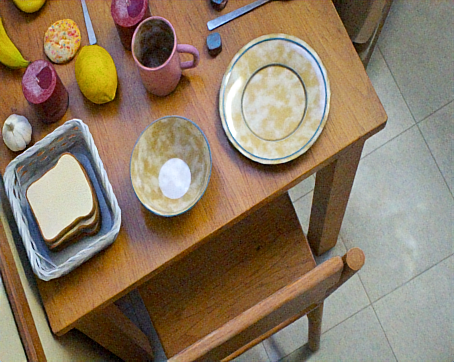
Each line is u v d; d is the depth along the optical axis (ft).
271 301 3.304
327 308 6.086
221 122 4.028
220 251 4.859
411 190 6.085
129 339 5.314
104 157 4.161
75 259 3.877
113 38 4.276
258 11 4.086
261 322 3.384
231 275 4.814
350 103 3.873
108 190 3.898
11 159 4.302
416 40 6.287
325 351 6.032
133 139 4.137
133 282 3.995
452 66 6.176
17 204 4.050
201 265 4.874
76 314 4.041
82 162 4.171
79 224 3.972
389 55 6.322
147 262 3.994
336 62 3.929
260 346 6.166
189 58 4.138
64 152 4.183
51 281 4.110
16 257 3.967
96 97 4.068
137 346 5.631
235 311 4.767
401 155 6.153
